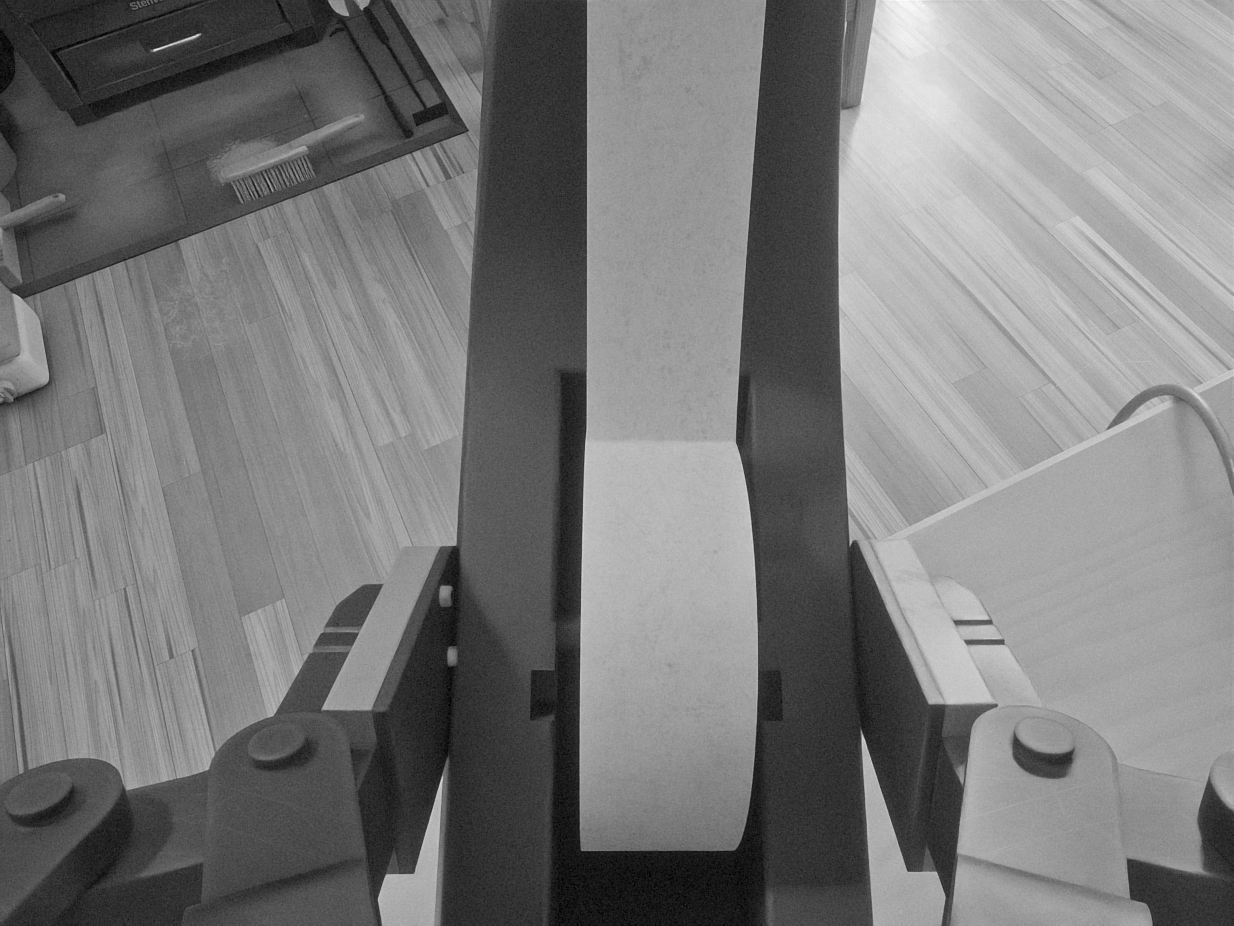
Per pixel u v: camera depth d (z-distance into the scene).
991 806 0.076
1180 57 1.772
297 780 0.081
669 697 0.099
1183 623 0.298
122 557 1.399
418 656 0.104
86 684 1.298
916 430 1.396
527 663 0.119
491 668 0.119
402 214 1.732
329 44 2.007
